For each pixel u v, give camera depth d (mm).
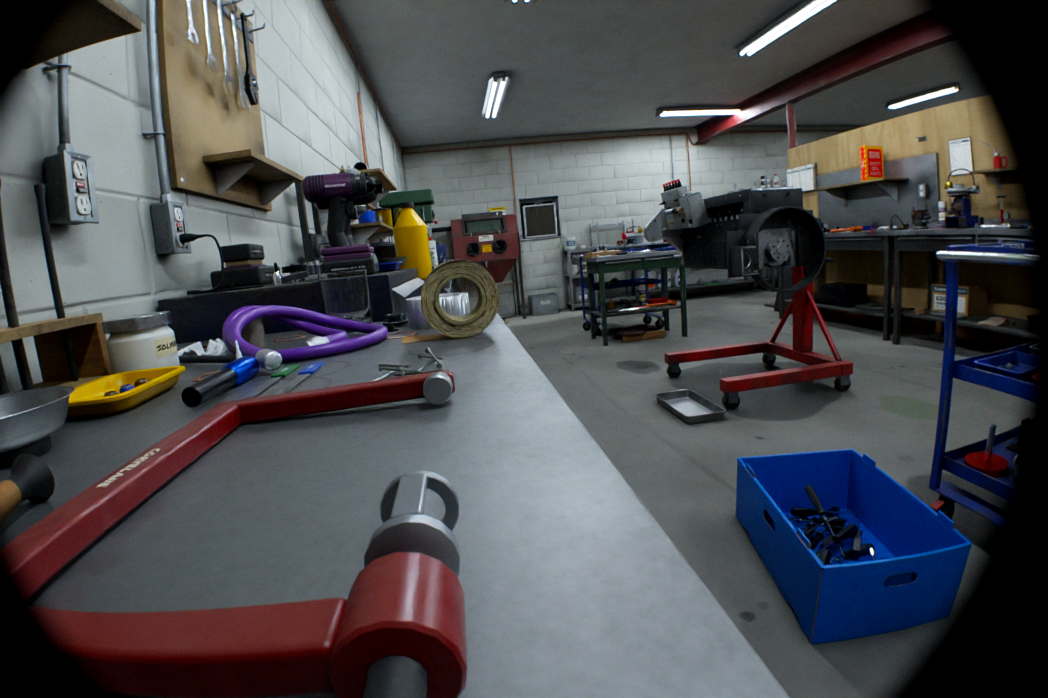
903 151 3723
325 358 589
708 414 2422
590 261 4588
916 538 1127
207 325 950
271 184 1527
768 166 7526
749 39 3913
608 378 3430
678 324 5274
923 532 1098
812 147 4869
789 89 5124
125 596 152
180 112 1046
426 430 303
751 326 4757
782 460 1521
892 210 3932
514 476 229
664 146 7341
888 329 3586
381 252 2952
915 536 1132
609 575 152
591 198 7367
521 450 258
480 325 640
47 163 637
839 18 3444
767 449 2046
